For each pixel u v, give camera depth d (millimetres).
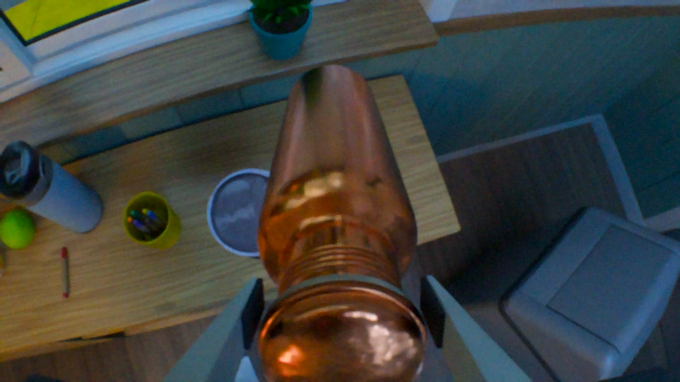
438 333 132
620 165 1673
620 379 51
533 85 1136
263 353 140
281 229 188
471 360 102
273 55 608
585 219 947
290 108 309
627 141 1596
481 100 1139
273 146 773
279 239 189
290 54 610
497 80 1032
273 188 204
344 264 156
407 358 138
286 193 191
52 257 678
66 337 647
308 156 209
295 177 195
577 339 742
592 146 1767
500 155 1701
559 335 775
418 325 145
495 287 1057
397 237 191
